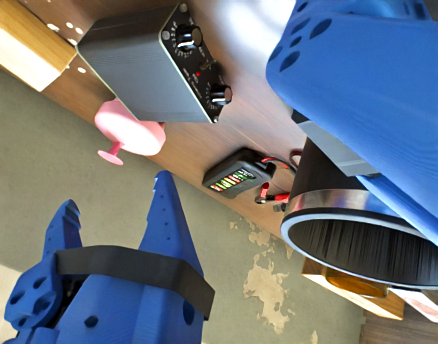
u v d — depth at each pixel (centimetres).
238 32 24.9
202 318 13.2
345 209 19.5
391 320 60.4
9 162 42.7
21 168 43.3
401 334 57.7
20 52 31.7
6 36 30.2
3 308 39.6
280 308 61.5
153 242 13.8
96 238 46.6
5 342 11.4
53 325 12.1
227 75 29.4
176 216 14.8
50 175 45.0
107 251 12.3
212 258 55.9
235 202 56.0
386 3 8.2
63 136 46.9
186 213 55.0
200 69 26.8
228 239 58.4
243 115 33.8
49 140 45.8
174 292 11.6
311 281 67.1
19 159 43.4
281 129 33.6
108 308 11.0
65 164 46.3
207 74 27.8
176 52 24.1
